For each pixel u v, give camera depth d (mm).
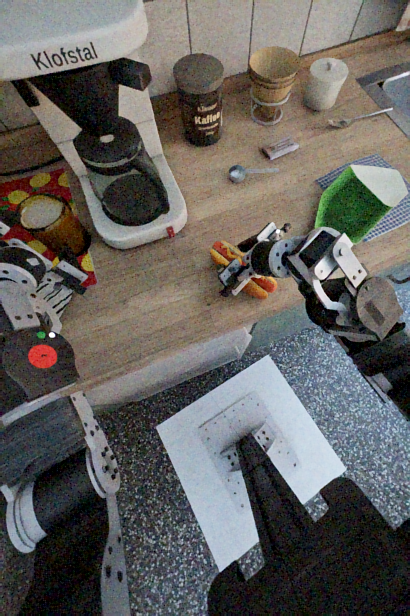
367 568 143
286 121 660
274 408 824
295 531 254
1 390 247
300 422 810
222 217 556
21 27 247
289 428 804
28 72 254
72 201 568
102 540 222
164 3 516
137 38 269
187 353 648
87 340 460
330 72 620
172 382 1094
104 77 295
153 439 1213
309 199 573
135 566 1061
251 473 495
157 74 607
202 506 736
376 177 571
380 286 297
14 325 255
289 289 495
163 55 582
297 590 156
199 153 622
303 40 668
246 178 595
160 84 625
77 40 248
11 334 252
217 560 697
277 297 489
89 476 251
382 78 709
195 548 1079
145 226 494
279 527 275
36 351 260
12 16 252
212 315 476
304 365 1333
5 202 566
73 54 255
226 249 471
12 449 237
